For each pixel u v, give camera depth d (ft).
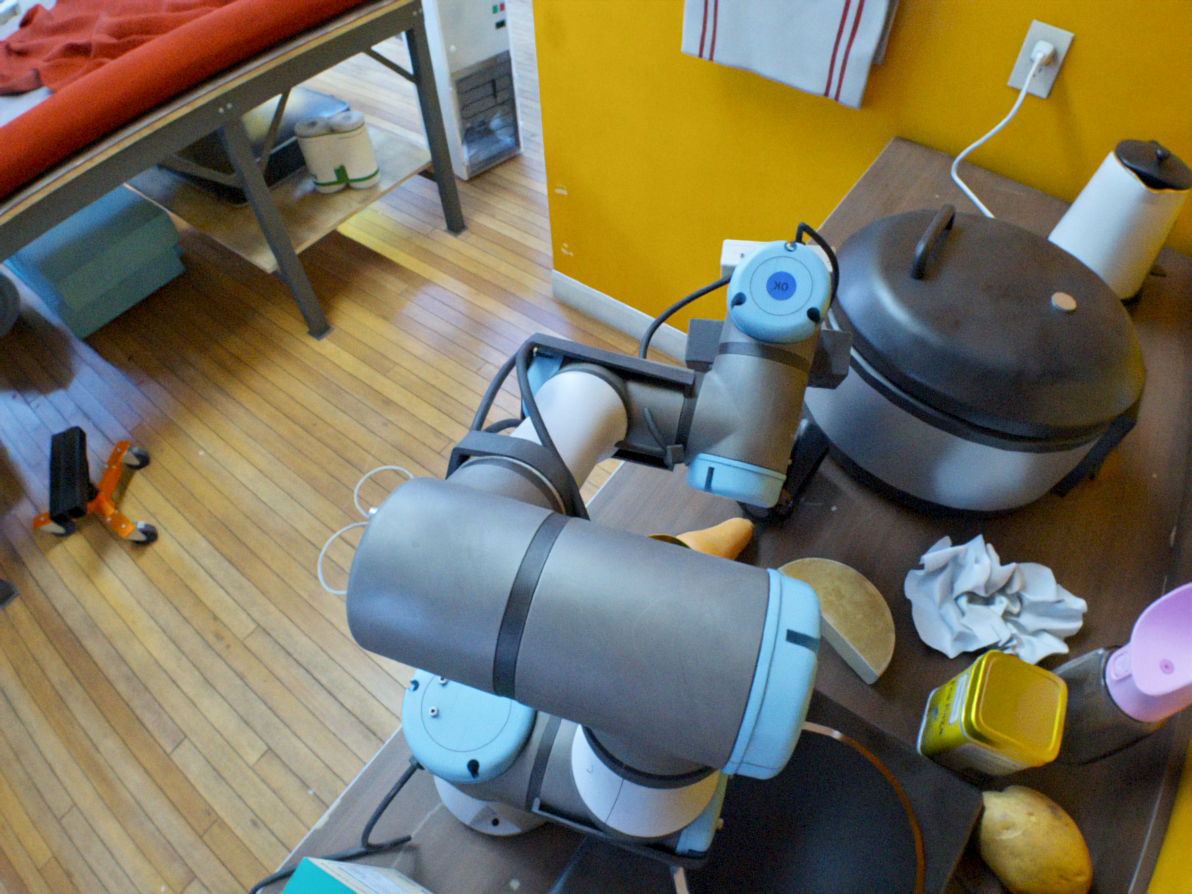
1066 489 2.242
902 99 3.863
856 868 1.520
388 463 6.158
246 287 7.686
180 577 5.468
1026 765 1.612
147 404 6.629
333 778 4.542
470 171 8.717
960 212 2.276
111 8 6.160
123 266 6.782
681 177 5.318
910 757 1.707
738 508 2.422
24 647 5.050
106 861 4.119
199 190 7.260
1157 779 1.637
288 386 6.741
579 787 1.236
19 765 4.467
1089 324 1.924
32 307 7.626
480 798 1.569
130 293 7.279
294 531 5.737
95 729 4.682
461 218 8.115
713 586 0.744
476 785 1.380
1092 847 1.712
